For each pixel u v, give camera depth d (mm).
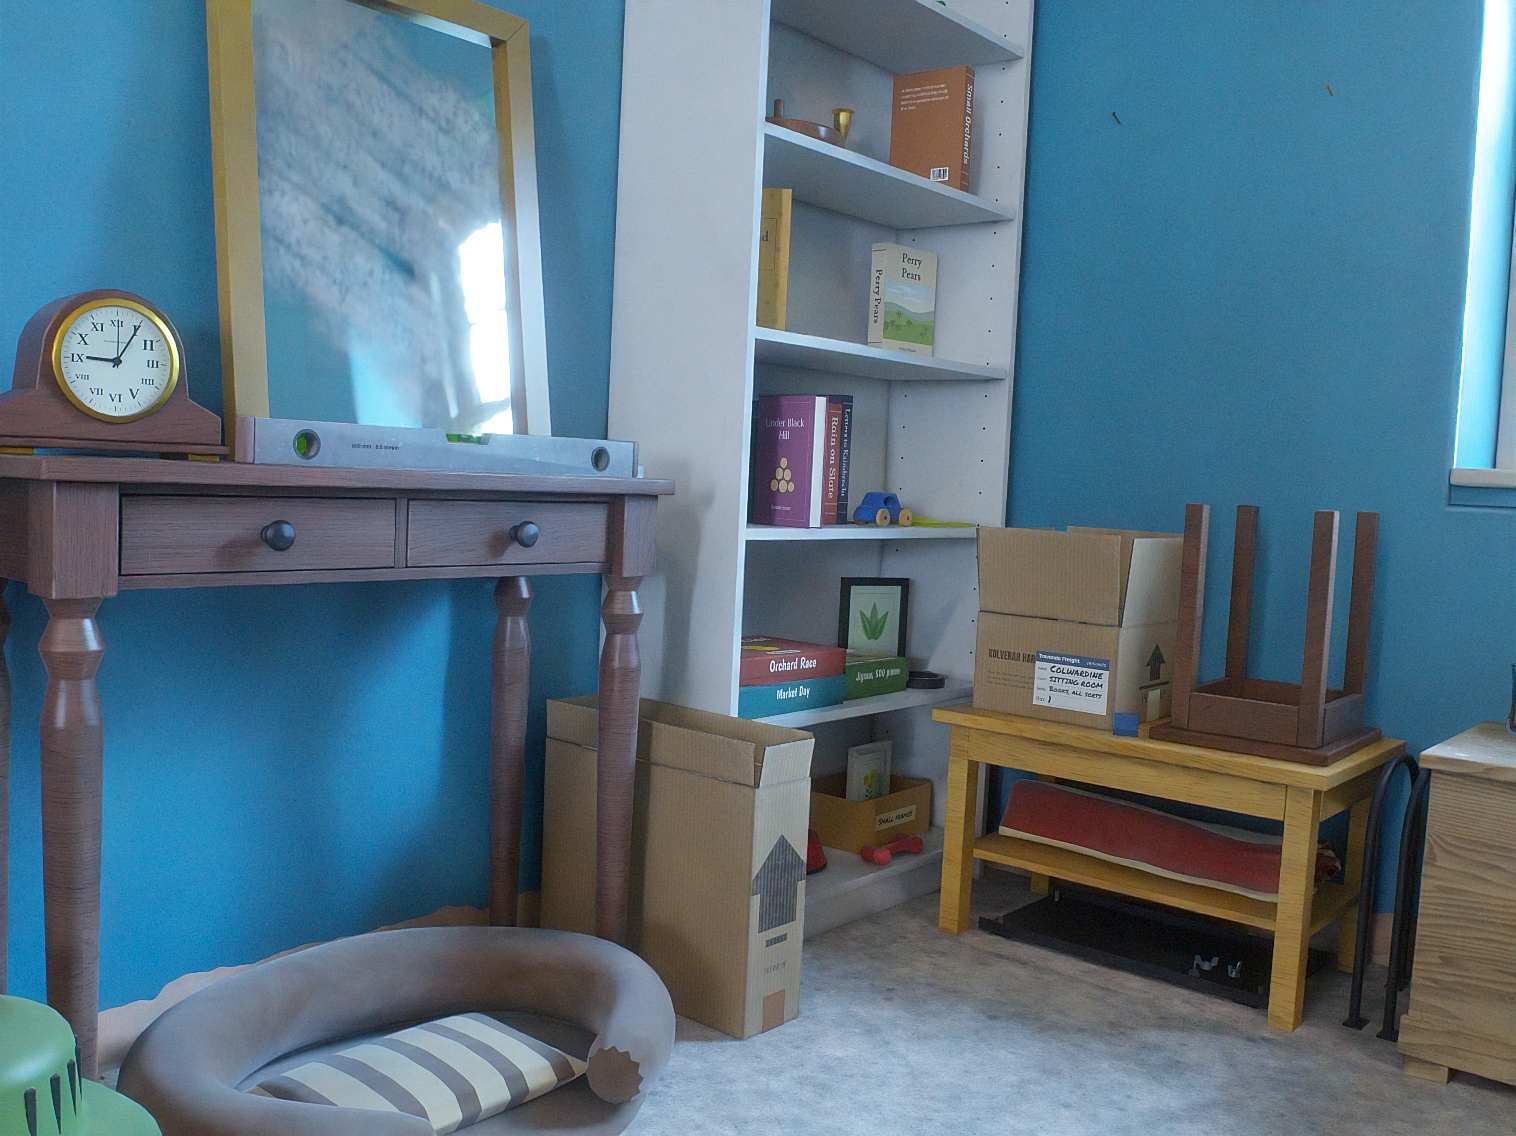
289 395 1697
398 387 1822
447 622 2045
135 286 1643
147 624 1691
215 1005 1556
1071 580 2248
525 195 1990
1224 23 2445
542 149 2106
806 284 2593
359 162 1795
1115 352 2605
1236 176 2441
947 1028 1969
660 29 2154
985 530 2345
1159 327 2545
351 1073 1558
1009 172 2633
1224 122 2452
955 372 2546
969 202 2499
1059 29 2661
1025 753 2279
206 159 1697
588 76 2164
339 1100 1504
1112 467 2616
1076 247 2652
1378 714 2307
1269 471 2418
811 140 2138
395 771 1996
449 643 2051
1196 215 2492
